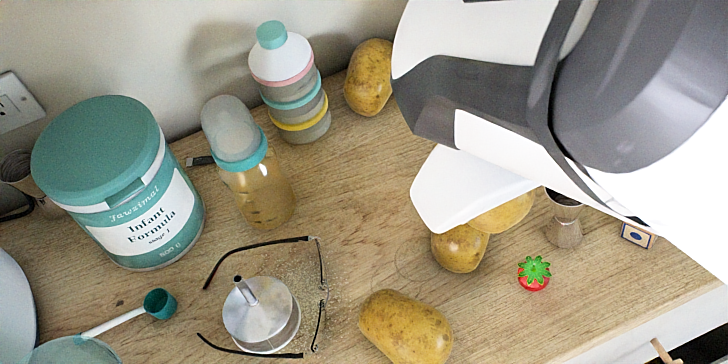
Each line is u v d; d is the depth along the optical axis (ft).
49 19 2.522
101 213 2.431
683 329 2.752
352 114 3.052
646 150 0.472
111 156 2.406
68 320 2.711
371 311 2.303
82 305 2.737
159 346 2.595
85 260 2.848
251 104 3.201
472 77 0.737
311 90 2.807
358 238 2.717
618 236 2.562
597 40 0.505
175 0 2.664
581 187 0.600
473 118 0.959
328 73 3.248
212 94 3.069
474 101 0.739
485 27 0.760
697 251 0.493
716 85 0.432
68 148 2.455
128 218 2.493
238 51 2.954
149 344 2.606
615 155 0.496
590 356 2.531
